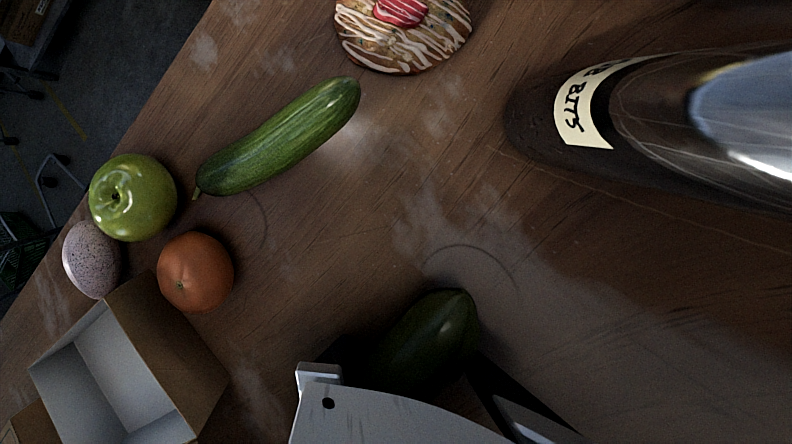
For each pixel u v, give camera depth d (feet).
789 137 0.211
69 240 0.861
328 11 0.733
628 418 0.360
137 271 0.902
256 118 0.791
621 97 0.261
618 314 0.367
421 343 0.400
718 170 0.228
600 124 0.309
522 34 0.477
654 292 0.359
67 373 0.867
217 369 0.669
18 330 1.182
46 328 1.083
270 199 0.727
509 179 0.453
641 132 0.249
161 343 0.664
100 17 5.644
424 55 0.565
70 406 0.773
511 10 0.494
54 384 0.811
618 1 0.410
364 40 0.638
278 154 0.593
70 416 0.746
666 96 0.237
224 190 0.696
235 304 0.714
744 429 0.339
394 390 0.405
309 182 0.684
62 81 5.936
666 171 0.287
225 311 0.724
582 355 0.375
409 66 0.584
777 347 0.335
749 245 0.343
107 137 4.953
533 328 0.397
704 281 0.349
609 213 0.379
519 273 0.416
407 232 0.543
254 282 0.702
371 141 0.625
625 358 0.363
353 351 0.537
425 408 0.318
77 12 6.096
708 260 0.349
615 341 0.366
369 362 0.462
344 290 0.585
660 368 0.354
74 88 5.679
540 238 0.410
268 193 0.733
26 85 6.690
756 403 0.337
